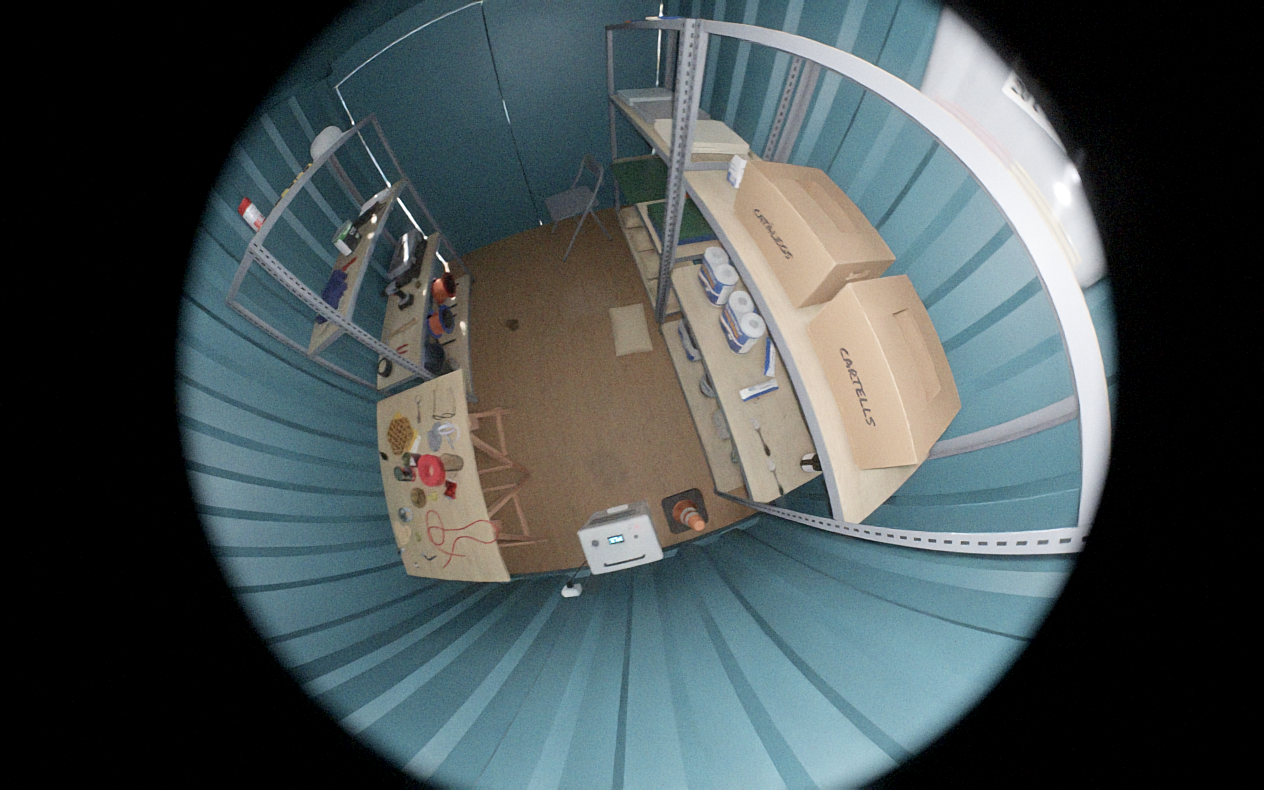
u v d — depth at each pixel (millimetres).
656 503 1656
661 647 520
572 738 147
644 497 1667
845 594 436
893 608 258
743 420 1143
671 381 1923
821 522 557
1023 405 159
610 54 877
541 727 159
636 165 1734
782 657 318
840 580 543
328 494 519
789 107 625
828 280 505
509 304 2105
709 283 1242
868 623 270
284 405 383
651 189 1621
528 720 174
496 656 448
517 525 1561
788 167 563
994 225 164
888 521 658
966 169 157
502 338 2004
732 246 702
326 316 511
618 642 618
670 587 1020
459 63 599
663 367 1955
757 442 1112
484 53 621
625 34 805
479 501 955
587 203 1899
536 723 170
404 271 1260
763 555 974
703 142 836
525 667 439
